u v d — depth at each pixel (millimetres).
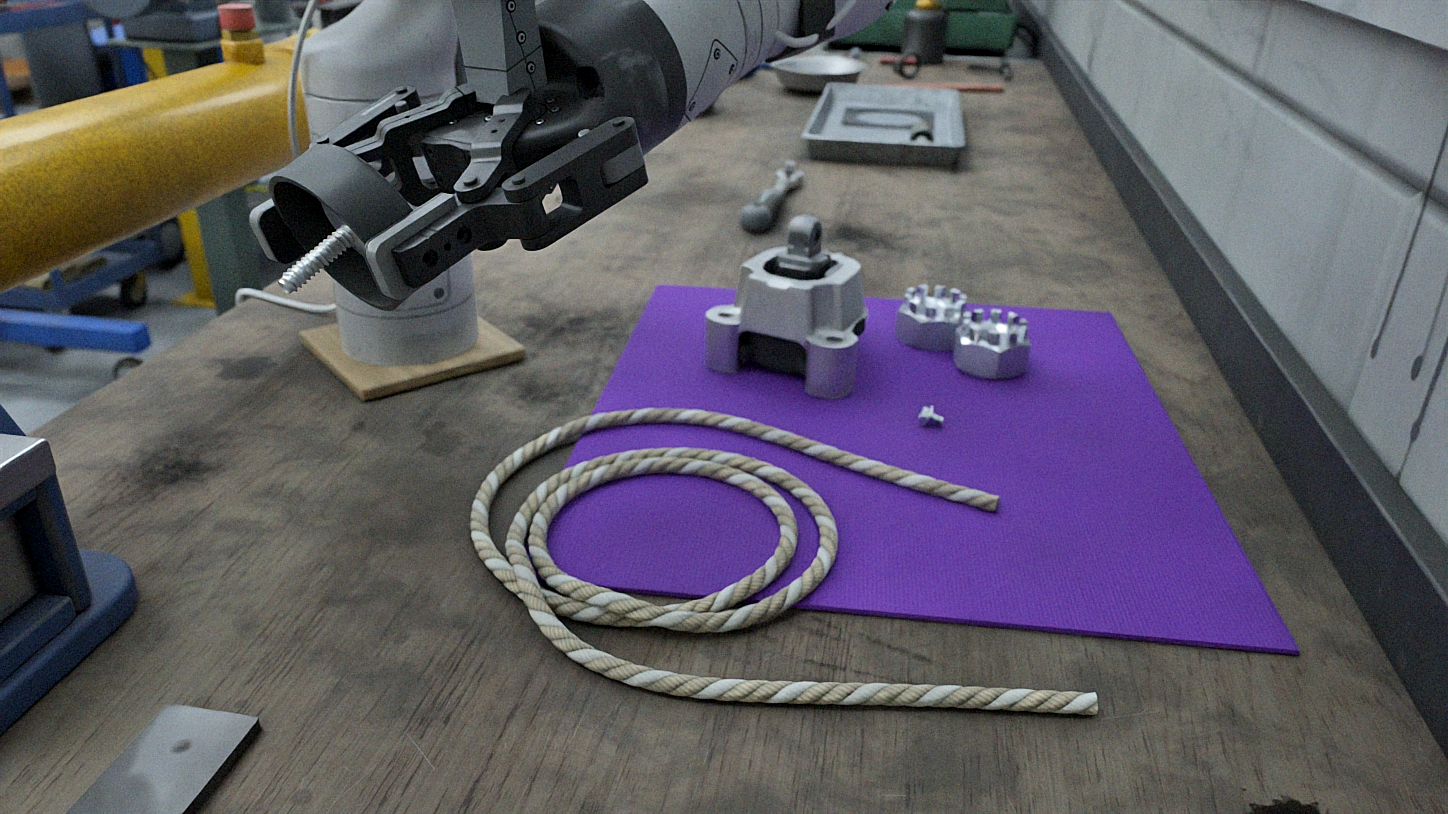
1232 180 830
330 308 801
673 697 443
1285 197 713
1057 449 634
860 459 601
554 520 554
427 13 629
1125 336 802
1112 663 468
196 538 539
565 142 408
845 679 455
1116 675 461
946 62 1957
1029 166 1267
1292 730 434
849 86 1563
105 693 439
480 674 453
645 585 505
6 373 2771
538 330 790
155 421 650
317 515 560
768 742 421
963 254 968
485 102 419
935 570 521
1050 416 673
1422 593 450
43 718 426
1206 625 487
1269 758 419
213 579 509
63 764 404
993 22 2003
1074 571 523
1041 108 1585
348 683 447
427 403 679
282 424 650
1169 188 995
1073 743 424
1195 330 816
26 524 438
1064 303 862
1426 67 537
